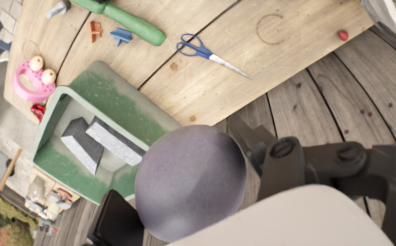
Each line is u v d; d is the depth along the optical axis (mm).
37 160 561
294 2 326
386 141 259
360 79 360
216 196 91
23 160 2552
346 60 415
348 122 343
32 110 544
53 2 335
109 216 97
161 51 432
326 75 447
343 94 382
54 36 399
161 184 92
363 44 388
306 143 400
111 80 443
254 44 403
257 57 423
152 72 471
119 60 451
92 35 388
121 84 464
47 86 461
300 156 59
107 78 436
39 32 386
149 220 100
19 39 392
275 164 62
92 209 1156
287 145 67
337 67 430
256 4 342
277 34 380
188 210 89
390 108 275
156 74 474
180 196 89
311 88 466
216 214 93
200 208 90
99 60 451
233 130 95
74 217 1425
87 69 406
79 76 379
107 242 84
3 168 2433
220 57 432
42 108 562
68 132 543
